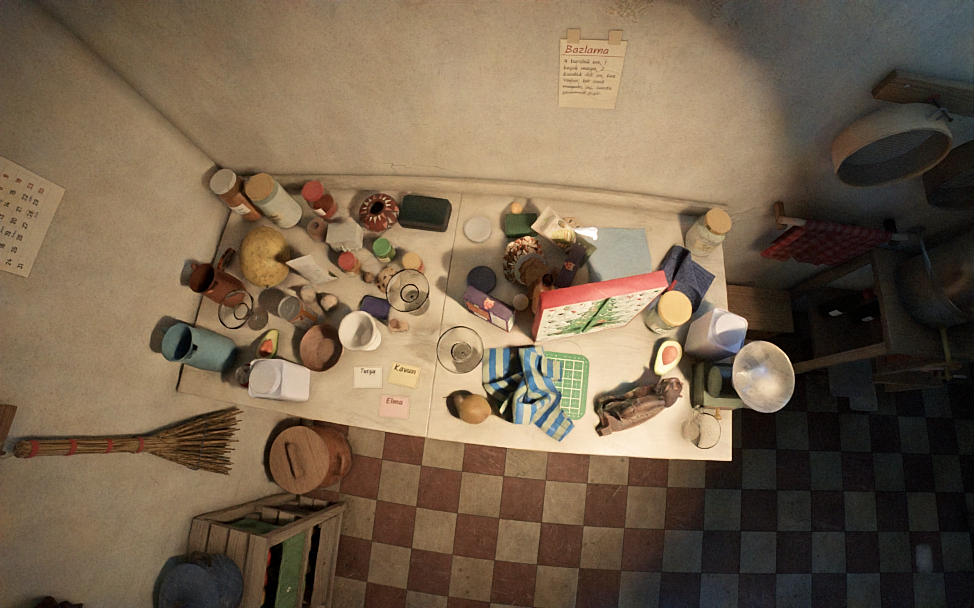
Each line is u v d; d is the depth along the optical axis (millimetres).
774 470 1680
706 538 1612
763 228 1192
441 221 1136
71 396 764
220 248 1202
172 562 1055
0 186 598
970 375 1741
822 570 1525
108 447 794
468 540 1668
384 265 1152
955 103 593
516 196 1196
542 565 1622
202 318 1131
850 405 1734
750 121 780
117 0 611
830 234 1016
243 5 629
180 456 1017
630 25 620
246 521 1345
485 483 1743
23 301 657
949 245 950
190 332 987
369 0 621
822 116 722
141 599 937
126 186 862
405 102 873
